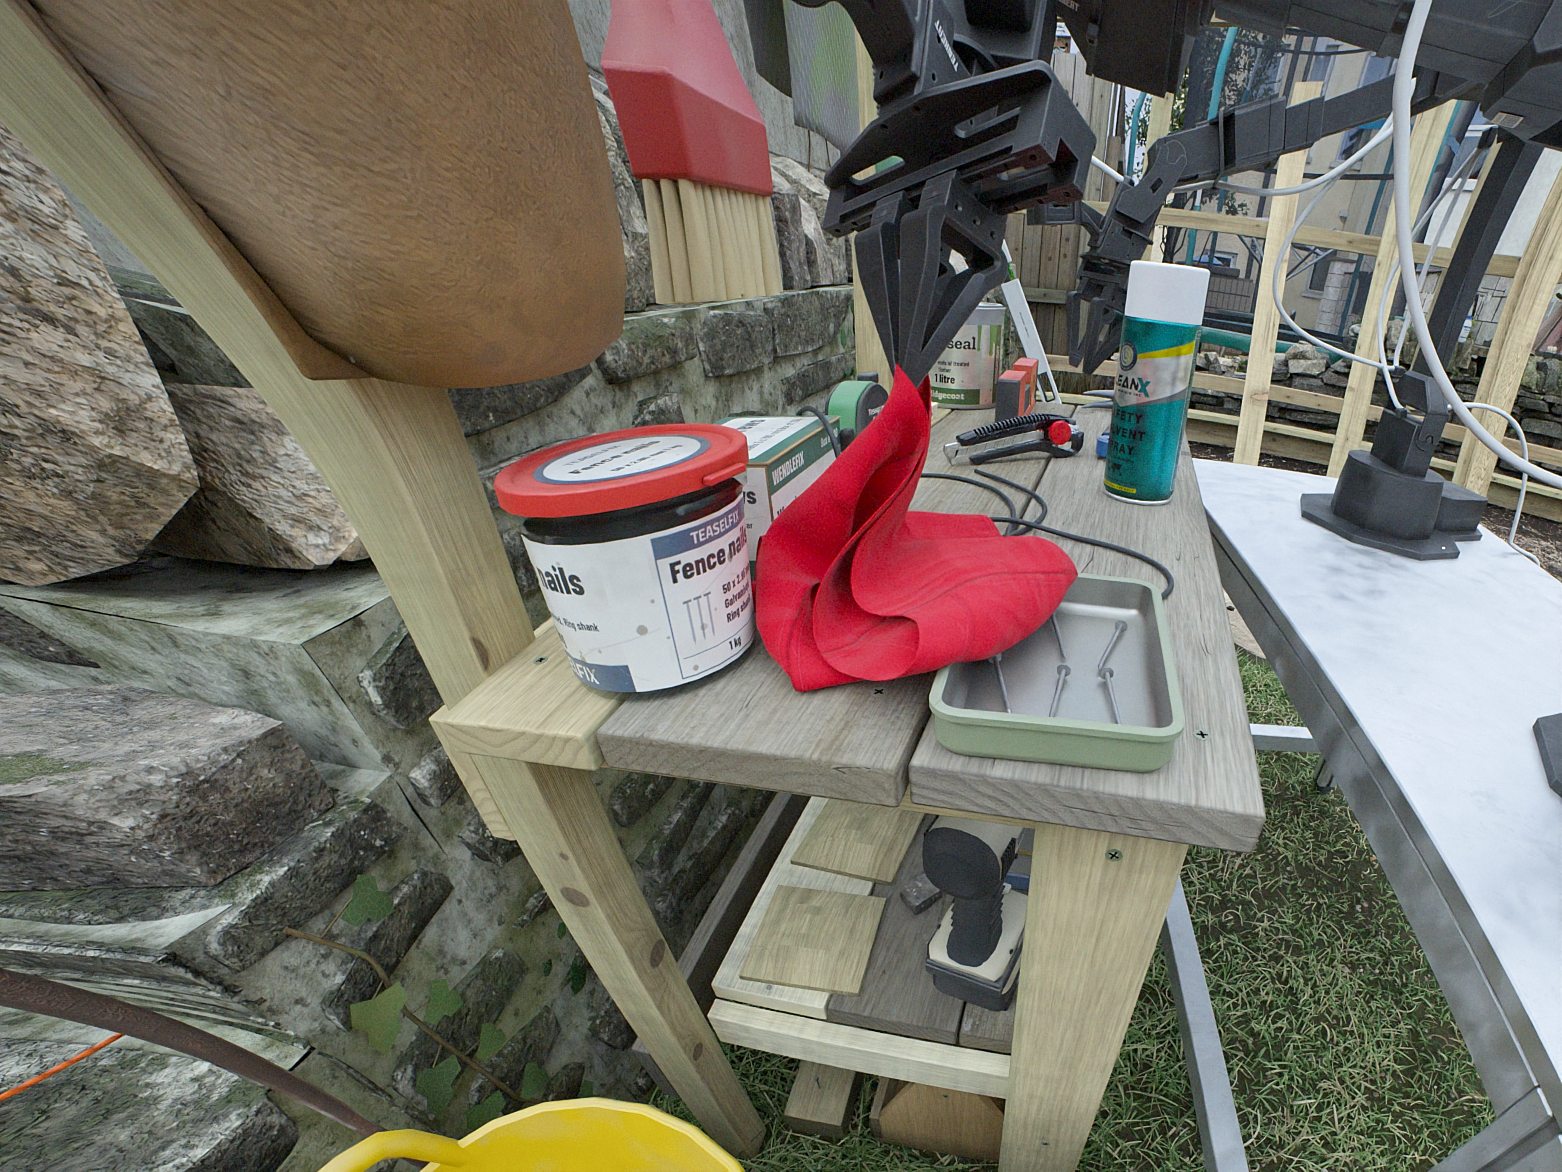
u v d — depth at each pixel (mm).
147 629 372
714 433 294
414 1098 468
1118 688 326
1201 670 351
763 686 319
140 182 193
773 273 383
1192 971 881
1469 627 594
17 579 375
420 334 203
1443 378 293
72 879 330
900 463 327
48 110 188
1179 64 261
